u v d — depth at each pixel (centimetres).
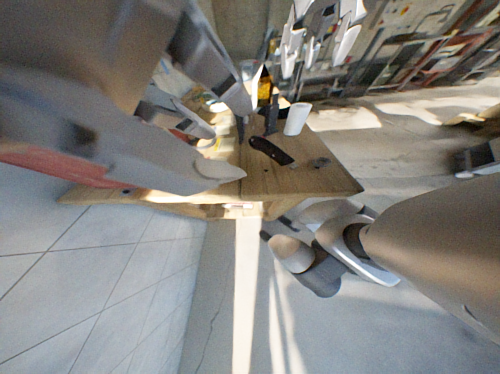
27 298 19.8
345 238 20.3
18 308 19.0
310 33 19.9
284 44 19.8
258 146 24.3
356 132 158.2
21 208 19.9
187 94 76.2
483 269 5.9
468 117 132.3
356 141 145.5
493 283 5.5
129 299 35.1
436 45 184.1
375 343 51.5
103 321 29.0
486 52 189.4
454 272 6.7
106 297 29.9
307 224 53.5
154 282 43.9
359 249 17.8
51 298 22.1
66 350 23.3
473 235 6.8
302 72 211.2
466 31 161.2
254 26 197.3
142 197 21.0
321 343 53.1
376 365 48.2
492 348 47.7
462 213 8.1
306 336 54.8
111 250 31.7
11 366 18.1
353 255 18.9
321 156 22.7
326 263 21.6
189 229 70.0
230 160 25.1
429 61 201.2
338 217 25.6
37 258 21.0
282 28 199.3
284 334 55.9
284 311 60.7
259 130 32.5
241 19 190.7
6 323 18.0
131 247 36.9
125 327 33.5
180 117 9.4
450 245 7.4
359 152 132.0
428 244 8.3
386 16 153.7
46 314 21.4
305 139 27.1
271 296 64.8
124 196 21.6
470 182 10.2
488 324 5.6
